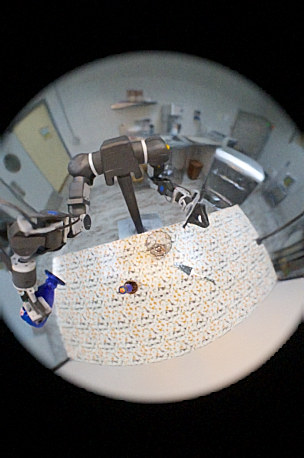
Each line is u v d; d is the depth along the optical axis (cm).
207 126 137.7
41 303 8.6
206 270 45.7
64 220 19.8
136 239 56.0
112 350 25.3
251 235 53.1
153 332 31.8
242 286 38.3
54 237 16.2
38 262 117.9
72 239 142.6
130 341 29.0
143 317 35.9
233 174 98.1
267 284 34.7
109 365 19.3
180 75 46.7
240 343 15.5
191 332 30.3
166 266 48.2
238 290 37.6
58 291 39.1
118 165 29.7
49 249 15.3
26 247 8.6
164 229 58.5
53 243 16.1
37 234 10.3
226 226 57.8
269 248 116.2
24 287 7.3
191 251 51.3
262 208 164.6
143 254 51.7
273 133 87.0
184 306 37.7
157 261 49.7
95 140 122.7
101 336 29.1
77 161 25.0
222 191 128.5
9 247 106.4
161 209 165.0
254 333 15.5
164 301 39.7
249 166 77.0
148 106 96.1
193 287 42.1
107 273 46.8
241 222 58.8
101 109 80.9
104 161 26.7
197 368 13.3
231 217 61.2
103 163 27.2
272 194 165.5
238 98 63.4
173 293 41.4
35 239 10.0
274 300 22.9
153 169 40.2
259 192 195.6
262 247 47.7
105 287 43.1
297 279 17.8
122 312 37.0
